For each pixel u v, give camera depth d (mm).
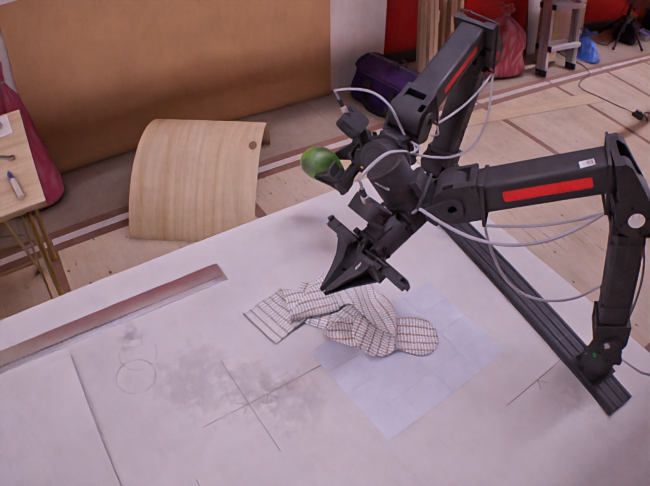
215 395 802
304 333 906
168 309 925
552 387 841
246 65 2770
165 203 2098
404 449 750
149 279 975
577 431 774
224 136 2217
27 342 835
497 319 953
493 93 3418
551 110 3312
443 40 3208
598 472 716
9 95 1942
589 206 2520
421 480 713
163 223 2113
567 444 757
